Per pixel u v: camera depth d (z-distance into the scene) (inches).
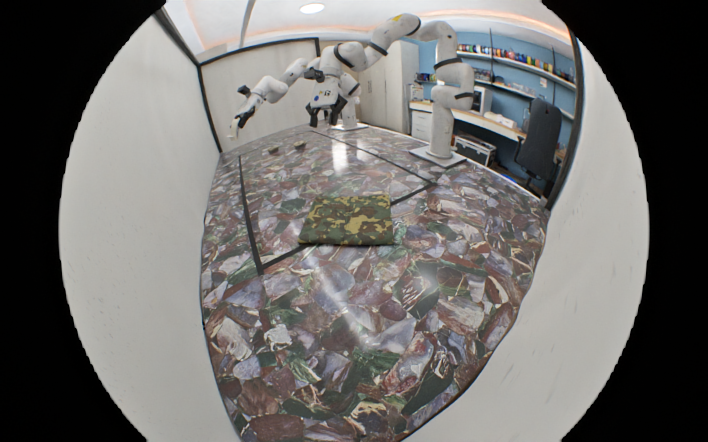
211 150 36.69
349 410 6.70
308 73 15.27
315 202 19.54
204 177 26.11
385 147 32.69
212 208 22.77
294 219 18.78
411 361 8.60
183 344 6.54
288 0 32.22
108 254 2.85
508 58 43.13
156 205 9.20
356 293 12.36
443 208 18.33
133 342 2.53
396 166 26.16
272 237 17.06
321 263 14.46
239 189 25.85
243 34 20.86
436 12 44.71
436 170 24.87
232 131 20.85
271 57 38.06
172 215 11.94
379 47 16.31
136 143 6.01
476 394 5.16
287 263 14.65
